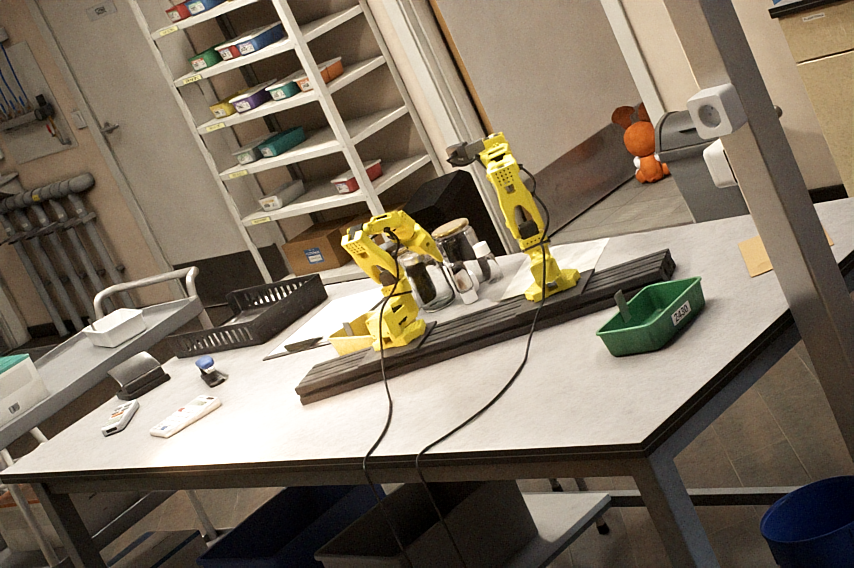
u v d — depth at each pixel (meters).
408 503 4.111
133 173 8.806
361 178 7.020
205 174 8.414
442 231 3.849
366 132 7.064
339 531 4.184
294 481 3.427
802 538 3.548
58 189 9.140
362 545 4.018
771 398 4.761
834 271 2.870
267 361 4.054
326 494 4.454
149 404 4.153
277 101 7.252
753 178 2.817
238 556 4.317
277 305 4.263
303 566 4.097
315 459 3.246
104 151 8.856
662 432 2.685
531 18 7.387
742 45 2.776
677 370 2.866
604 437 2.731
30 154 9.345
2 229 9.921
